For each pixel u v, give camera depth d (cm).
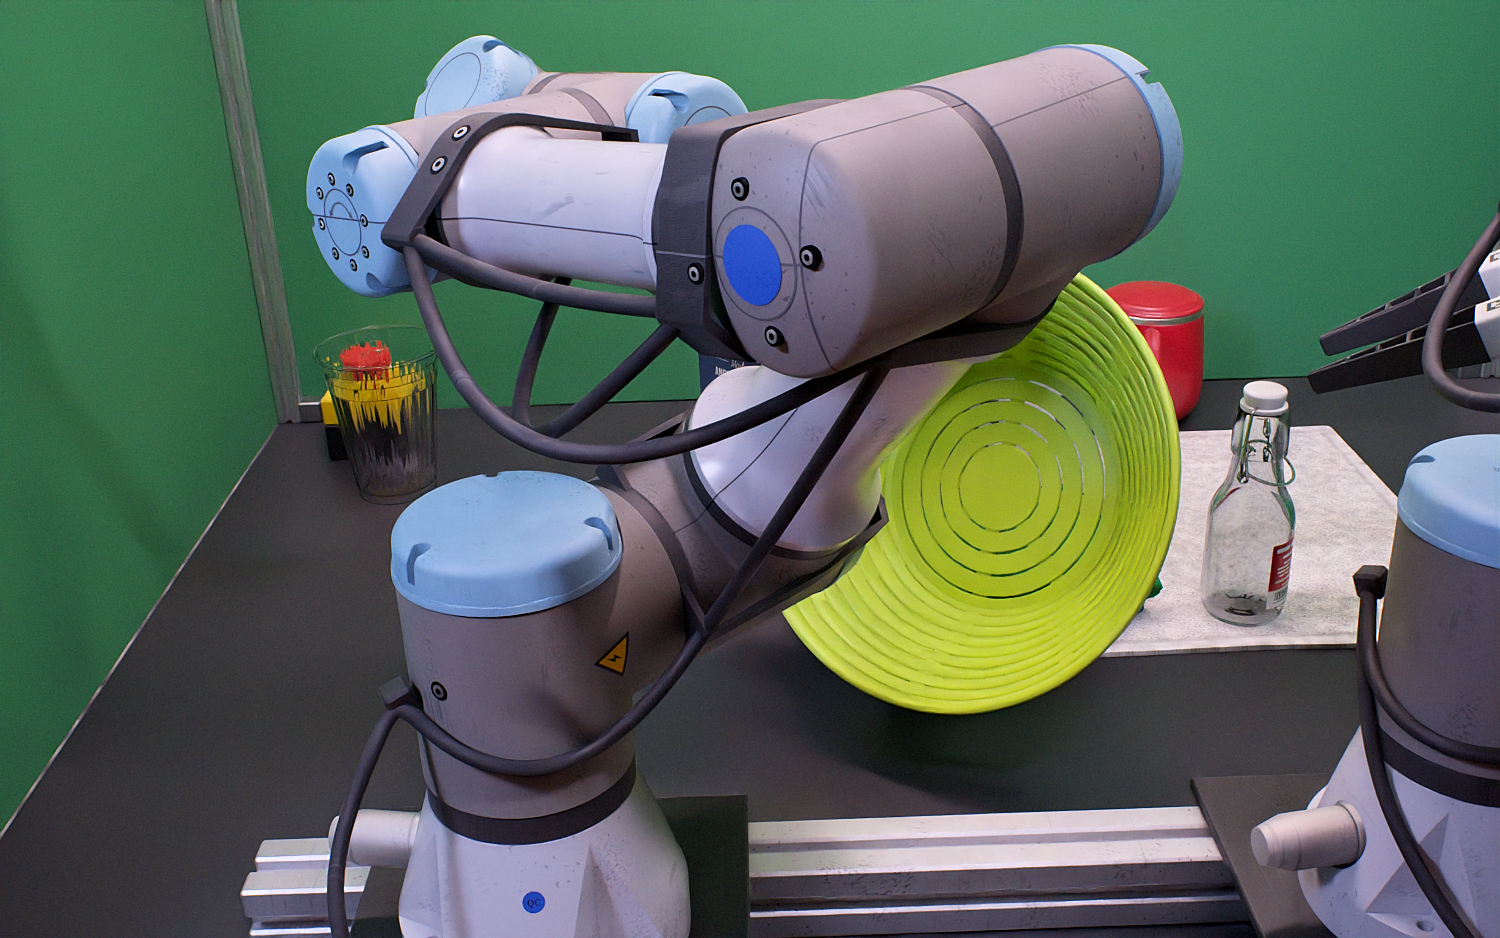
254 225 127.6
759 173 42.8
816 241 41.9
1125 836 74.2
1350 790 65.7
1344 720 88.3
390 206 55.8
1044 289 51.4
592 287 131.7
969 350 52.7
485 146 55.5
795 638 98.7
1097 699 91.2
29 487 88.0
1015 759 86.1
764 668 95.6
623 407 135.1
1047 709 90.4
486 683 57.9
